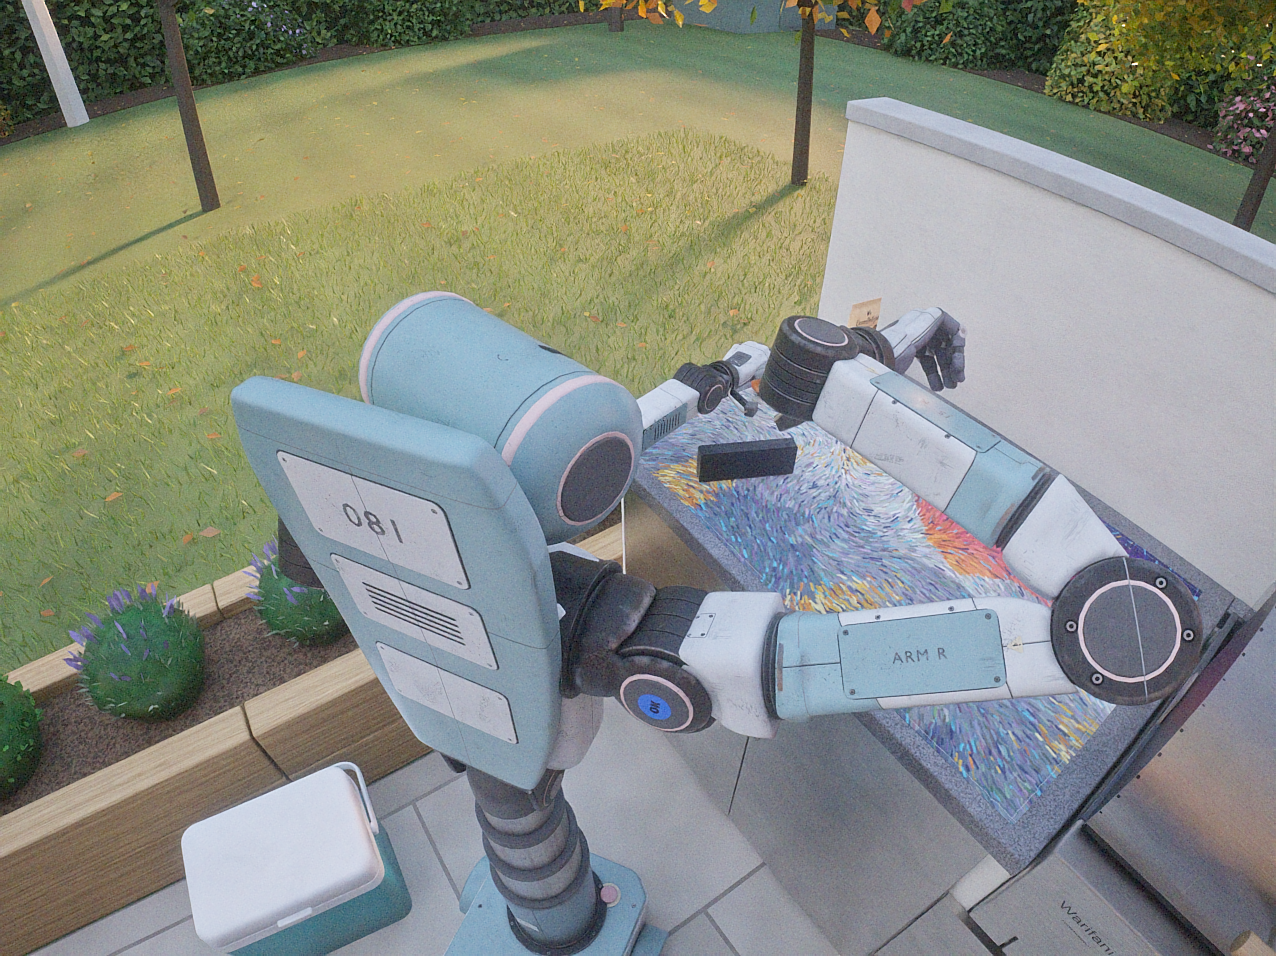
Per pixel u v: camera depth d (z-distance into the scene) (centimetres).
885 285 137.7
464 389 48.0
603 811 162.0
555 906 100.8
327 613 146.4
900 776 88.5
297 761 144.9
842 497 113.9
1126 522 109.3
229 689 145.4
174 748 129.3
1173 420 97.5
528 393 46.0
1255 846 53.2
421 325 52.9
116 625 126.3
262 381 43.7
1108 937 63.6
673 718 54.8
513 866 92.6
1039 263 107.5
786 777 118.6
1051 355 112.3
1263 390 83.7
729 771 140.8
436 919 142.1
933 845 87.5
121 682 124.8
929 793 84.2
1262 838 52.8
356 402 42.0
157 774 124.7
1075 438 114.2
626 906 126.4
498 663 54.3
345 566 53.4
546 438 44.7
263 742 135.3
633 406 50.3
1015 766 78.4
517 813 80.7
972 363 127.2
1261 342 81.6
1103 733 80.9
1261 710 55.6
